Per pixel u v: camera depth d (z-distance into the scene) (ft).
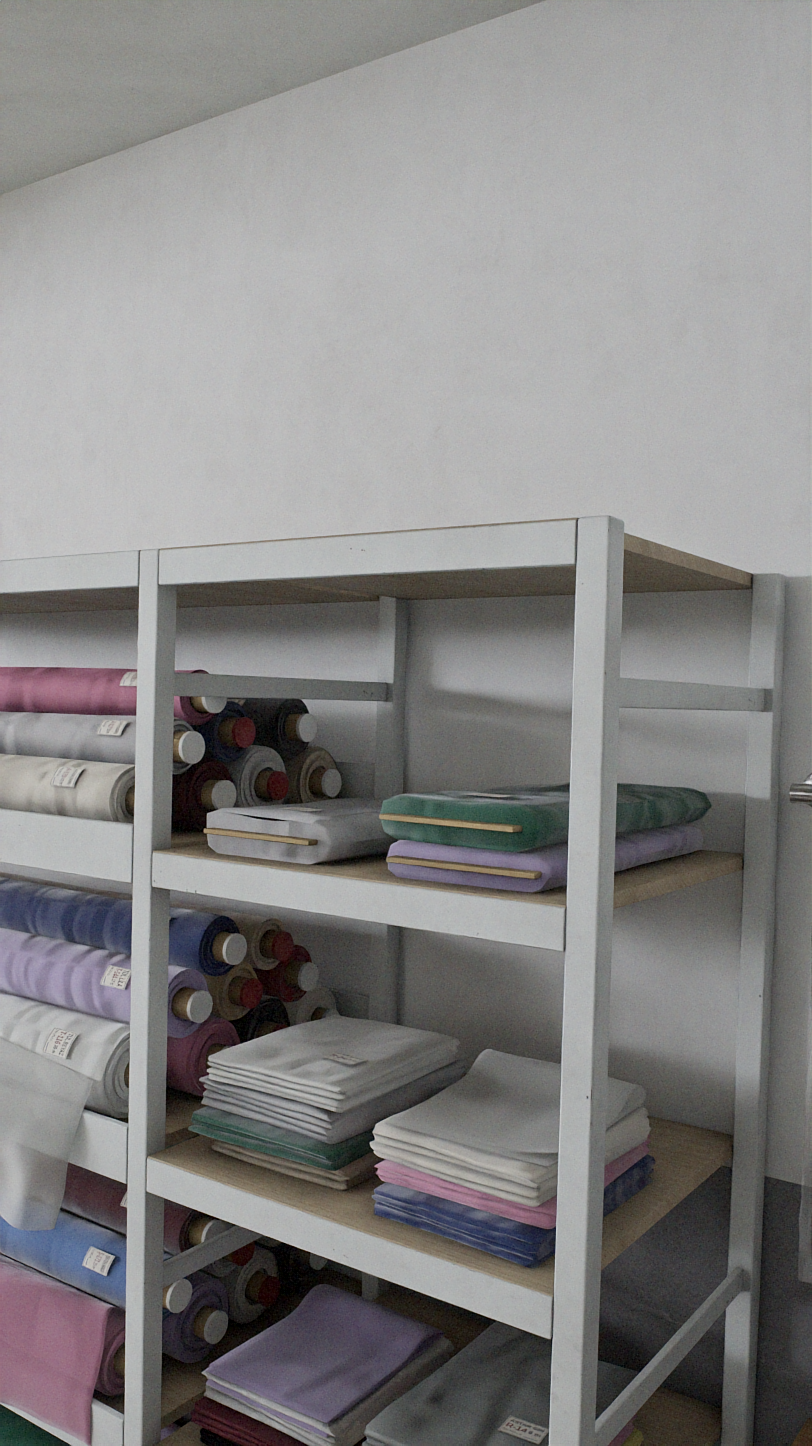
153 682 4.754
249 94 6.764
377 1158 4.668
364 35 6.124
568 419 5.704
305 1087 4.529
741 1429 5.056
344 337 6.481
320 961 6.580
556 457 5.742
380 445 6.343
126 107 6.944
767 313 5.151
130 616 7.452
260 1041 5.021
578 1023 3.680
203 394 7.090
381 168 6.338
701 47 5.315
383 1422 4.353
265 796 5.748
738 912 5.230
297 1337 5.140
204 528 7.085
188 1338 5.403
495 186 5.934
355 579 5.200
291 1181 4.577
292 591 5.861
